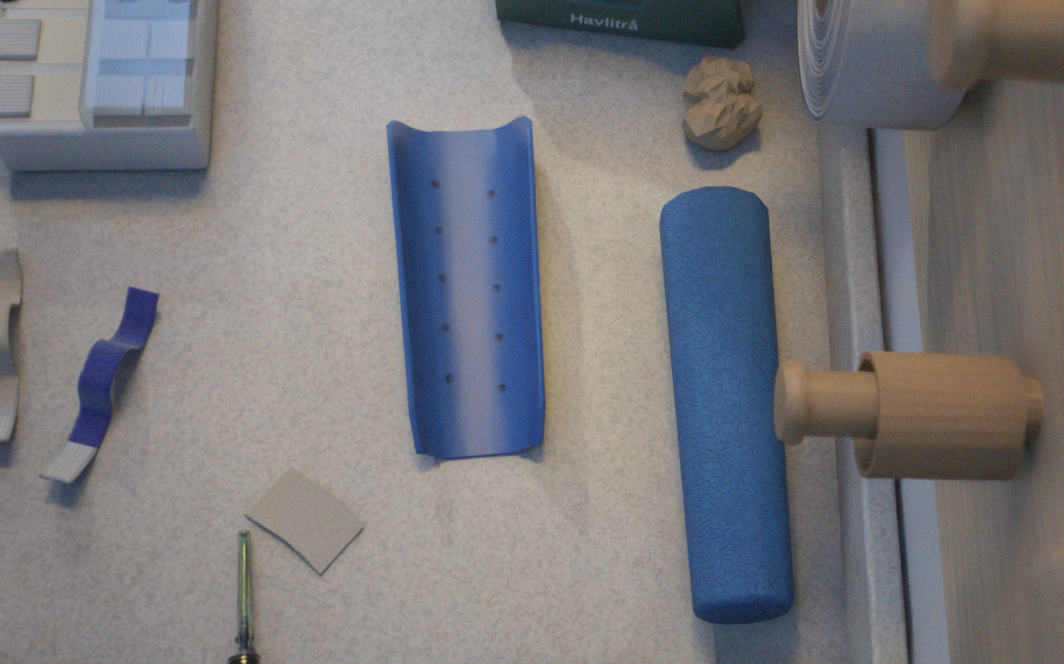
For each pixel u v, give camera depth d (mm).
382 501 789
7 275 803
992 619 557
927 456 505
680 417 799
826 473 837
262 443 791
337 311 831
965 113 616
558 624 776
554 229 875
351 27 912
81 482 767
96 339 801
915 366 509
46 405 781
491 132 893
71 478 752
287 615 755
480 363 829
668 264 833
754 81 906
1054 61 318
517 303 840
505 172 877
